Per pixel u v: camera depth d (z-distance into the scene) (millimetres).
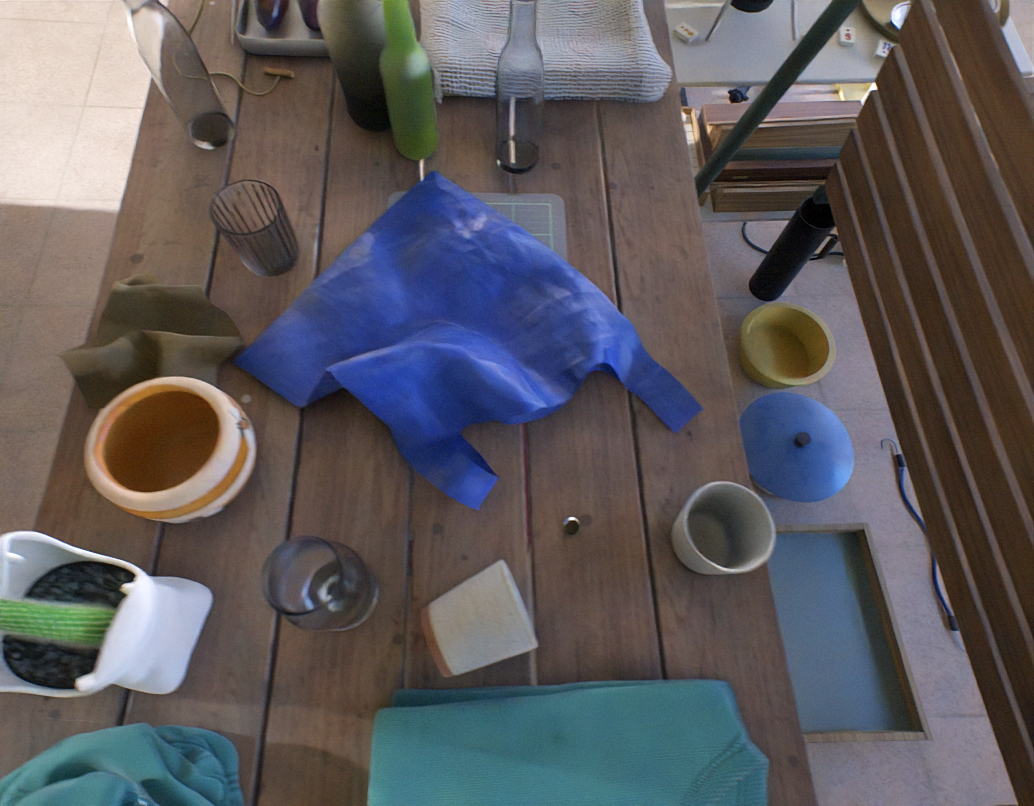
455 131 902
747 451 1410
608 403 743
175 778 542
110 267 790
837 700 1265
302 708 606
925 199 914
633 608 652
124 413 639
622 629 644
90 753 548
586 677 625
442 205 831
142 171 850
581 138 906
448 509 685
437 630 573
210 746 581
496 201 853
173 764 549
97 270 1654
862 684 1280
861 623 1325
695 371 764
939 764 1281
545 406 687
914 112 931
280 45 927
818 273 1737
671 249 835
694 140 1588
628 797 556
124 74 1923
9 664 506
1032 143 712
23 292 1620
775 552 1375
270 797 578
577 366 715
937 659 1357
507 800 551
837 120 1504
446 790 553
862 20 1242
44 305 1608
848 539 1393
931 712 1317
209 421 700
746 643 643
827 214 1481
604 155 896
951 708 1322
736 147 1243
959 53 825
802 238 1463
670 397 719
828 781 1260
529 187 867
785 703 624
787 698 625
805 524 1367
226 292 783
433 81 938
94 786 490
